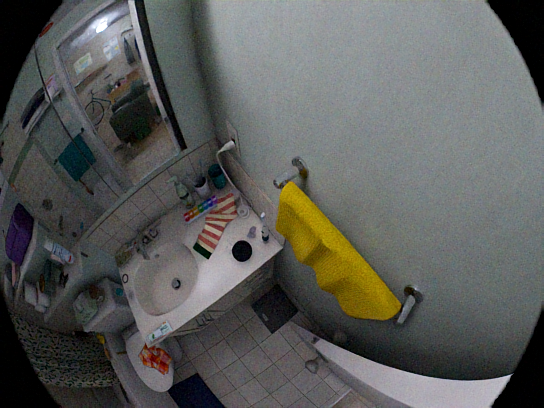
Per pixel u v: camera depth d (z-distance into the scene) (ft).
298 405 3.081
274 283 4.816
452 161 0.373
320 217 0.949
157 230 2.464
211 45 1.154
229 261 2.367
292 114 0.953
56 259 1.104
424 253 0.634
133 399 1.729
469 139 0.282
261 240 2.523
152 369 2.327
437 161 0.428
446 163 0.398
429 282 0.653
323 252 1.032
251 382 3.445
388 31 0.314
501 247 0.237
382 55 0.391
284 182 1.085
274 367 3.690
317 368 1.401
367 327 1.575
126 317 2.521
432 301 0.662
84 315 1.578
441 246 0.532
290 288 4.076
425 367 0.857
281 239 2.372
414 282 0.756
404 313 0.710
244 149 1.837
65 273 1.214
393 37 0.316
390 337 1.236
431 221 0.545
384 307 0.741
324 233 0.923
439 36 0.189
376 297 0.768
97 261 1.996
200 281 2.213
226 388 3.294
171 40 1.130
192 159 2.428
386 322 1.192
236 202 2.800
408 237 0.693
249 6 0.622
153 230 2.359
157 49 1.101
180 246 2.592
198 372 3.448
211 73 1.467
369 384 0.482
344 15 0.381
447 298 0.555
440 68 0.255
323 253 1.044
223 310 3.801
